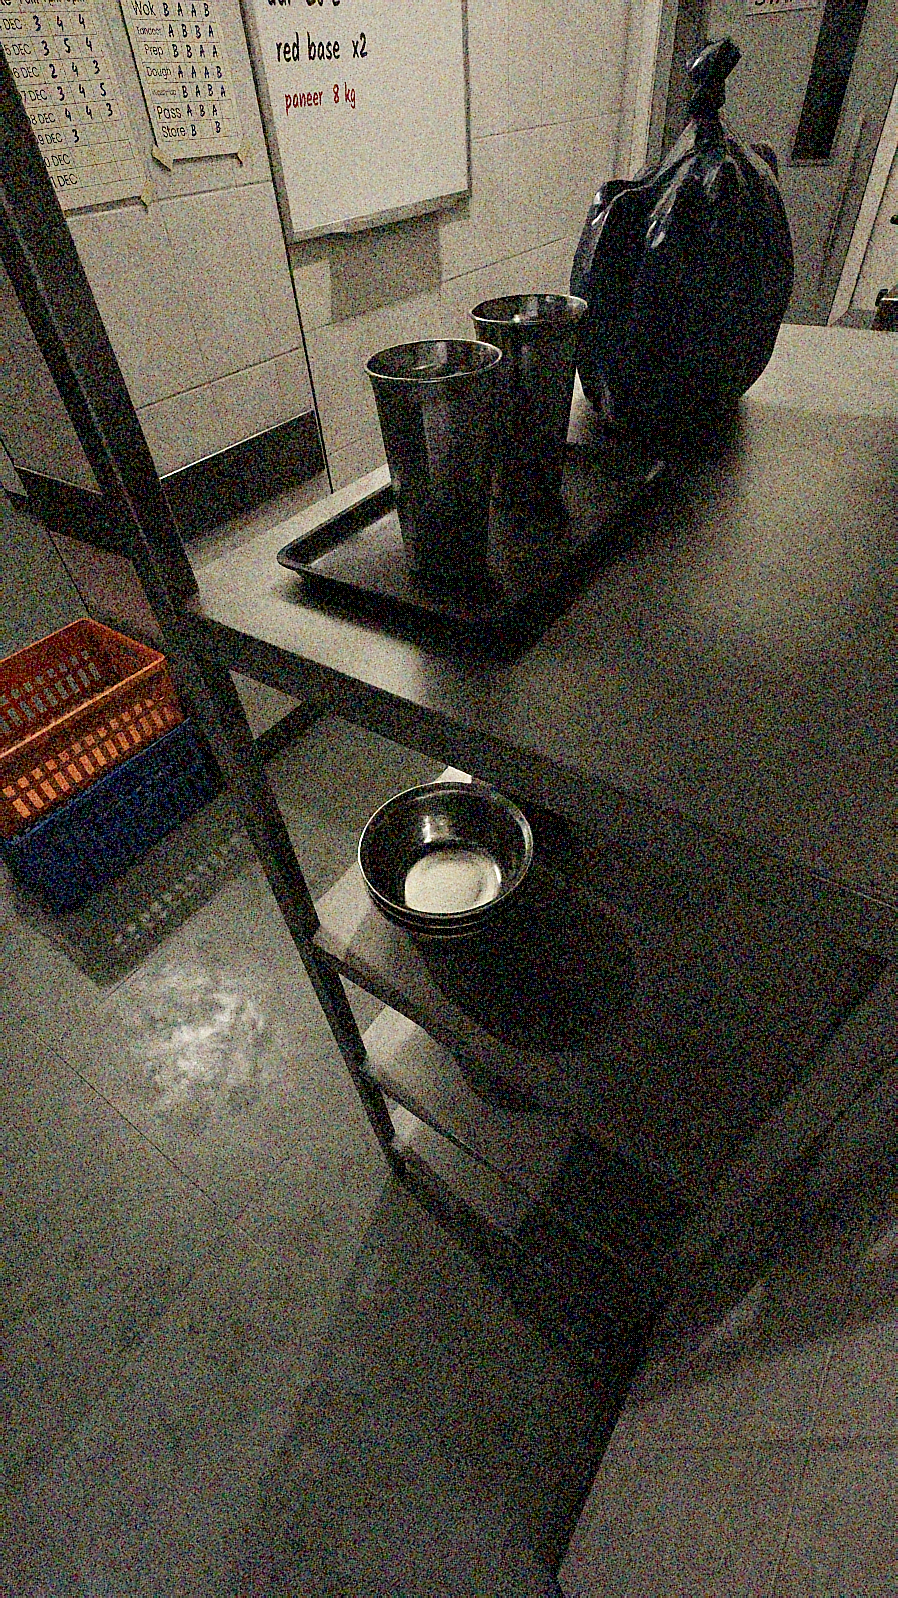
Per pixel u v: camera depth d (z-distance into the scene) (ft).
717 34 7.408
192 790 6.764
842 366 2.154
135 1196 4.294
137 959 5.481
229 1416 3.558
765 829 0.893
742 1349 1.611
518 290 7.932
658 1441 2.084
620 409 1.769
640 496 1.483
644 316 1.582
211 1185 4.311
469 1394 3.560
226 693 1.584
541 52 6.825
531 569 1.380
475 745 1.094
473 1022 2.047
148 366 4.578
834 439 1.762
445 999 2.103
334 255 5.761
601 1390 3.541
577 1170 2.705
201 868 6.091
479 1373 3.615
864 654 1.137
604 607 1.283
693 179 1.497
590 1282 3.316
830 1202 1.449
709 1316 2.174
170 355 4.669
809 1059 1.137
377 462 7.104
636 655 1.173
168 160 4.210
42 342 1.077
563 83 7.249
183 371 4.783
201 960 5.439
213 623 1.331
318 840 6.237
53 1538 3.300
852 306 8.141
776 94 7.429
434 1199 4.183
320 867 6.019
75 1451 3.504
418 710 1.124
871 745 0.989
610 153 8.389
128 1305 3.910
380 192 5.849
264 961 5.399
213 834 6.364
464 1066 3.014
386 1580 3.143
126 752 5.661
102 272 4.154
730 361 1.680
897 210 7.454
